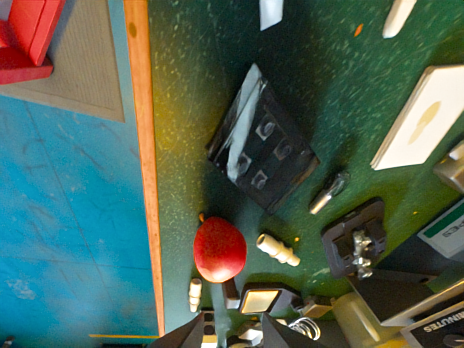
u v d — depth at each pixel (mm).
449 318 223
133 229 995
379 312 294
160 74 138
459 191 209
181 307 393
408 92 154
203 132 166
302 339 100
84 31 505
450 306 245
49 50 525
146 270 1245
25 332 1811
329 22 125
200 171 191
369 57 138
